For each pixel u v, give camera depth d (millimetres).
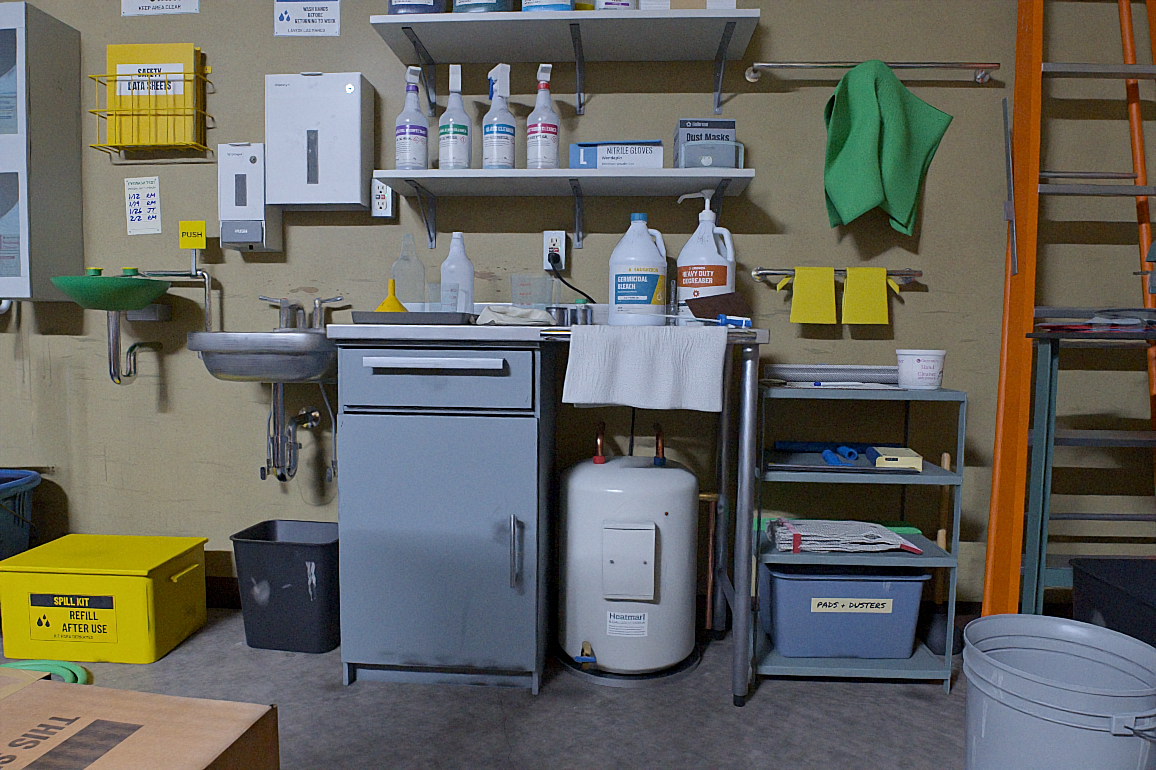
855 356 2097
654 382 1564
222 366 1879
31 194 2013
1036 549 1618
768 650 1881
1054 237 2037
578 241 2117
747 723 1633
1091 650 1259
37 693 312
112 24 2170
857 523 1886
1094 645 1256
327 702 1702
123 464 2265
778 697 1754
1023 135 1849
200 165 2182
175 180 2191
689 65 2070
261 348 1839
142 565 1876
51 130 2079
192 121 2112
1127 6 1933
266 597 1956
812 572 2067
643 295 1906
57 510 2291
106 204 2210
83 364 2251
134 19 2164
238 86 2158
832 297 2001
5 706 300
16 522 2087
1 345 2265
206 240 2197
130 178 2198
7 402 2277
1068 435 1789
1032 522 1638
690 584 1879
